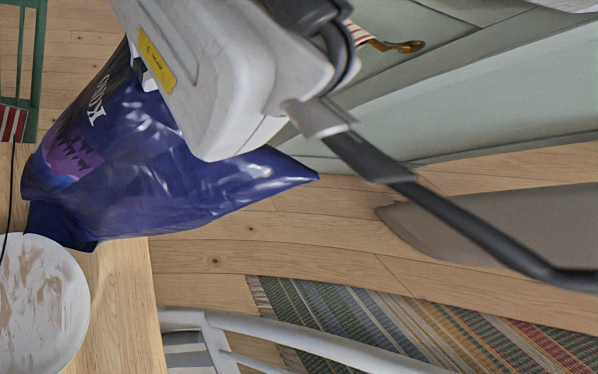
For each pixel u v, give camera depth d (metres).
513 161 1.317
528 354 0.952
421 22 0.758
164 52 0.143
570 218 0.881
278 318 0.940
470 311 0.994
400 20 0.787
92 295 0.381
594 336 0.991
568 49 0.673
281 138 1.061
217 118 0.109
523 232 0.927
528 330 0.983
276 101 0.091
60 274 0.391
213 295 0.982
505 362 0.936
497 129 0.918
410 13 0.775
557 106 0.824
